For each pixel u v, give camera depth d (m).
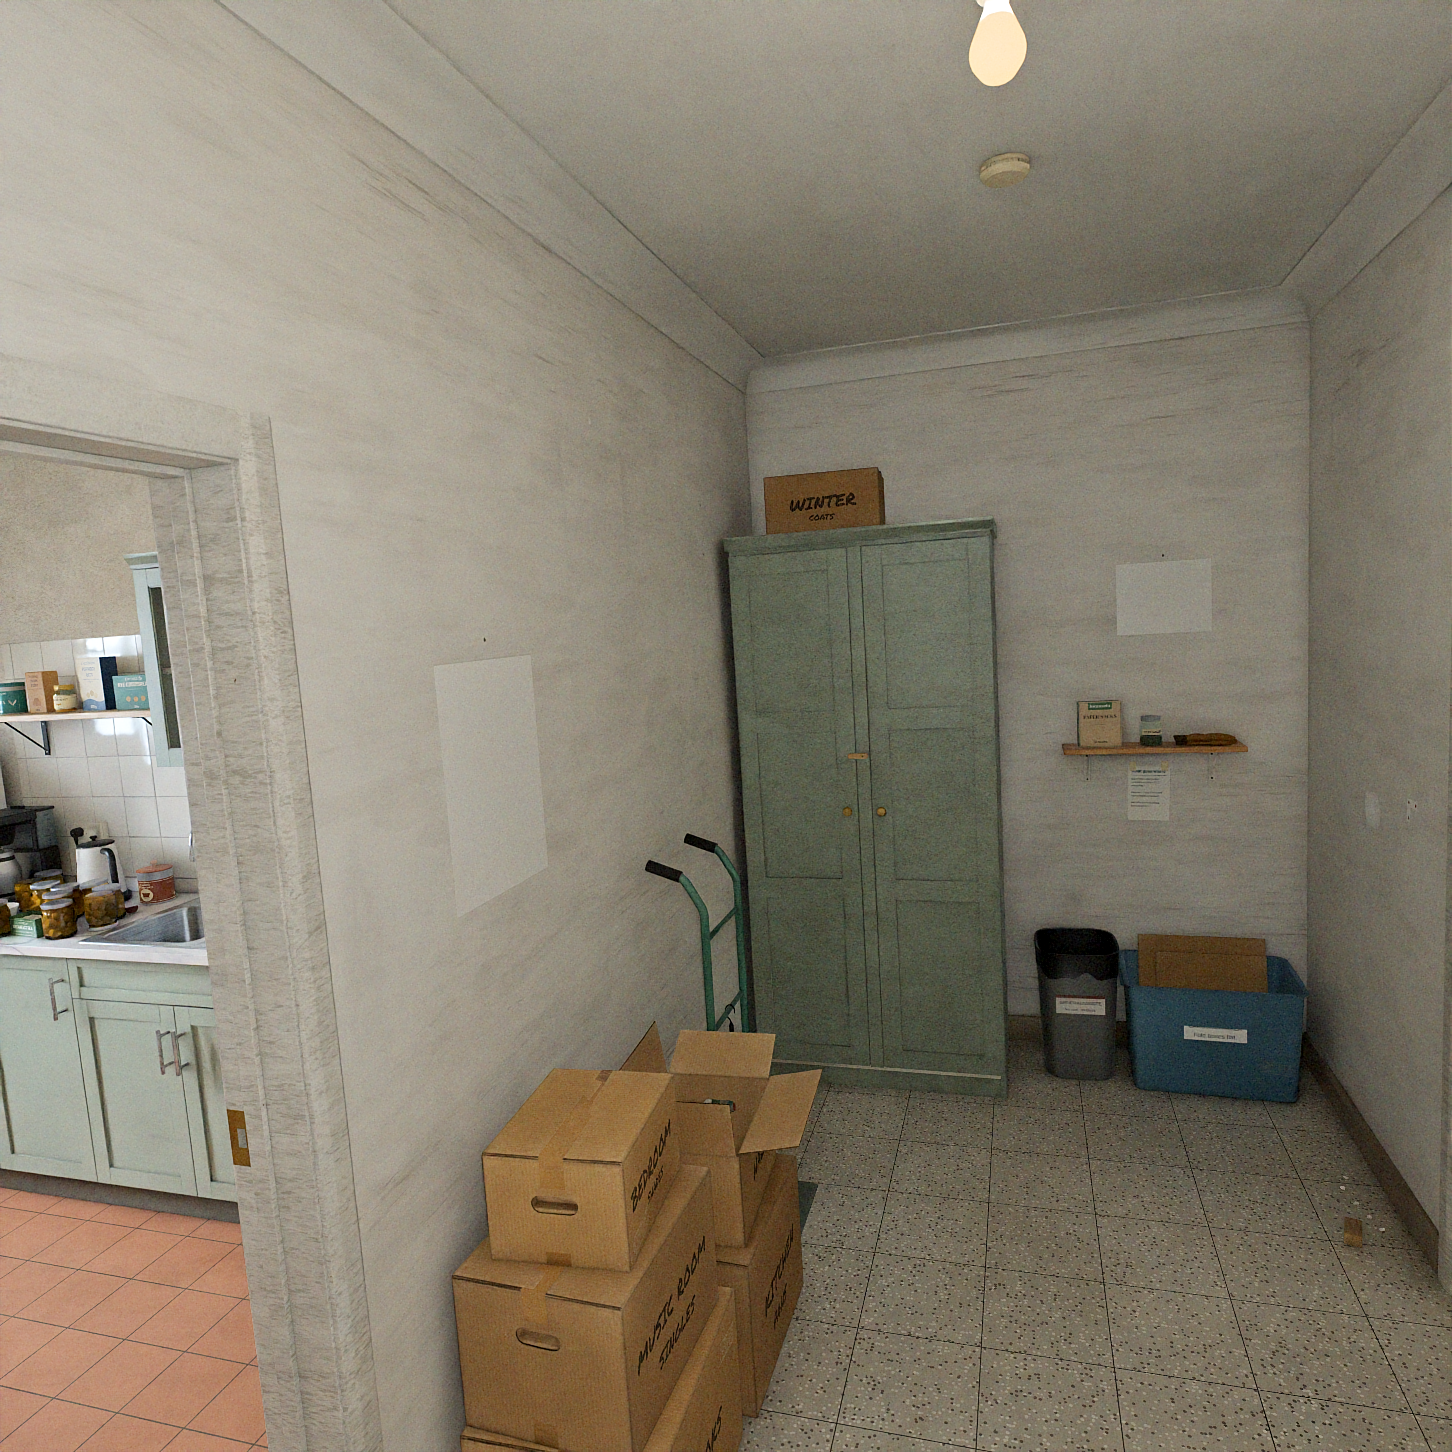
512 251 2.180
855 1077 3.708
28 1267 2.918
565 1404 1.715
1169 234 2.806
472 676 1.973
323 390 1.571
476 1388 1.779
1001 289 3.209
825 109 1.987
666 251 2.697
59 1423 2.316
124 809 3.663
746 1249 2.220
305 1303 1.539
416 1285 1.744
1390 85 2.032
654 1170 1.891
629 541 2.790
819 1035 3.702
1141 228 2.746
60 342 1.140
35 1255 2.975
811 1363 2.357
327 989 1.518
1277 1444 2.056
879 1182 3.081
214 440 1.336
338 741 1.583
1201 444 3.568
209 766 1.446
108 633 3.587
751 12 1.652
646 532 2.920
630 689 2.768
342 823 1.588
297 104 1.531
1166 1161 3.098
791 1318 2.505
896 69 1.855
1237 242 2.906
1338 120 2.173
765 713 3.598
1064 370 3.669
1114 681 3.754
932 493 3.861
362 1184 1.611
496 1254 1.797
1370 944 2.987
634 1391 1.691
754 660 3.594
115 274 1.212
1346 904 3.203
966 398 3.781
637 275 2.788
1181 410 3.573
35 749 3.754
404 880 1.741
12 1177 3.344
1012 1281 2.597
